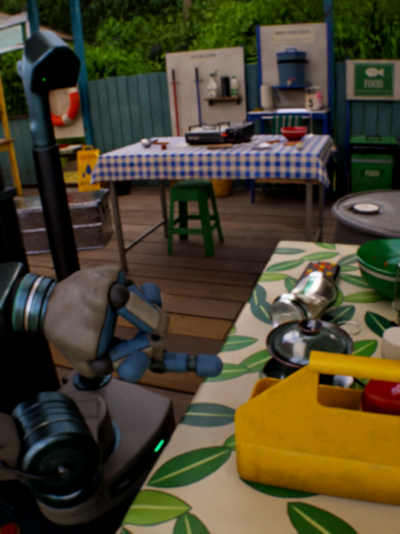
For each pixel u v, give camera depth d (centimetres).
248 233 323.0
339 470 34.2
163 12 1788.9
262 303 70.5
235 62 394.5
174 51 1481.6
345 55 772.1
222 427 45.7
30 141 513.2
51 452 52.0
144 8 1847.6
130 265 280.8
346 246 90.8
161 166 228.6
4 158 537.6
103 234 313.7
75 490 56.5
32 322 38.6
